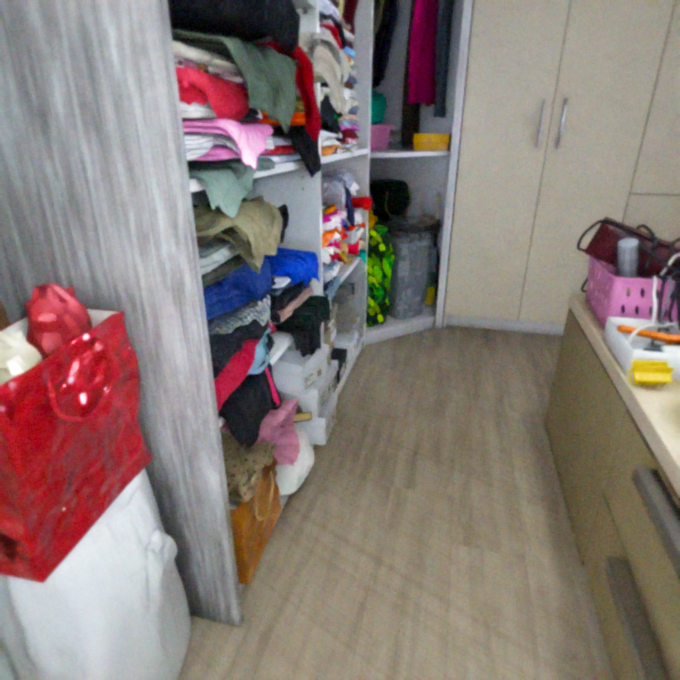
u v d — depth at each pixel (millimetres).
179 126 618
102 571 679
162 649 817
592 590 1051
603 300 1226
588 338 1253
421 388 1936
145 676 787
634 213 2081
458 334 2448
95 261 725
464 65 2025
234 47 701
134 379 752
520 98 2020
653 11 1801
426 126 2644
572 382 1383
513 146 2098
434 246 2679
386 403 1830
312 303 1338
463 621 1016
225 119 743
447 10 2027
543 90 1988
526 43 1940
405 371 2074
